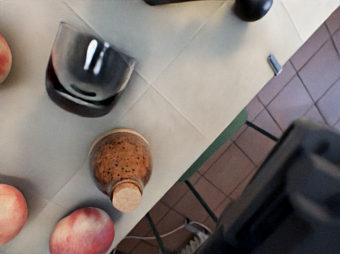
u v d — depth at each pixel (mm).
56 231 300
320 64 1335
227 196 1472
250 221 70
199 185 1364
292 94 1346
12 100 272
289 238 51
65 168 321
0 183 301
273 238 57
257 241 69
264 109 1320
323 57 1324
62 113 295
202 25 312
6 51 219
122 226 387
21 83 269
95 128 315
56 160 313
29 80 270
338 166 52
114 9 272
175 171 381
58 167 317
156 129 344
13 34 251
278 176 60
